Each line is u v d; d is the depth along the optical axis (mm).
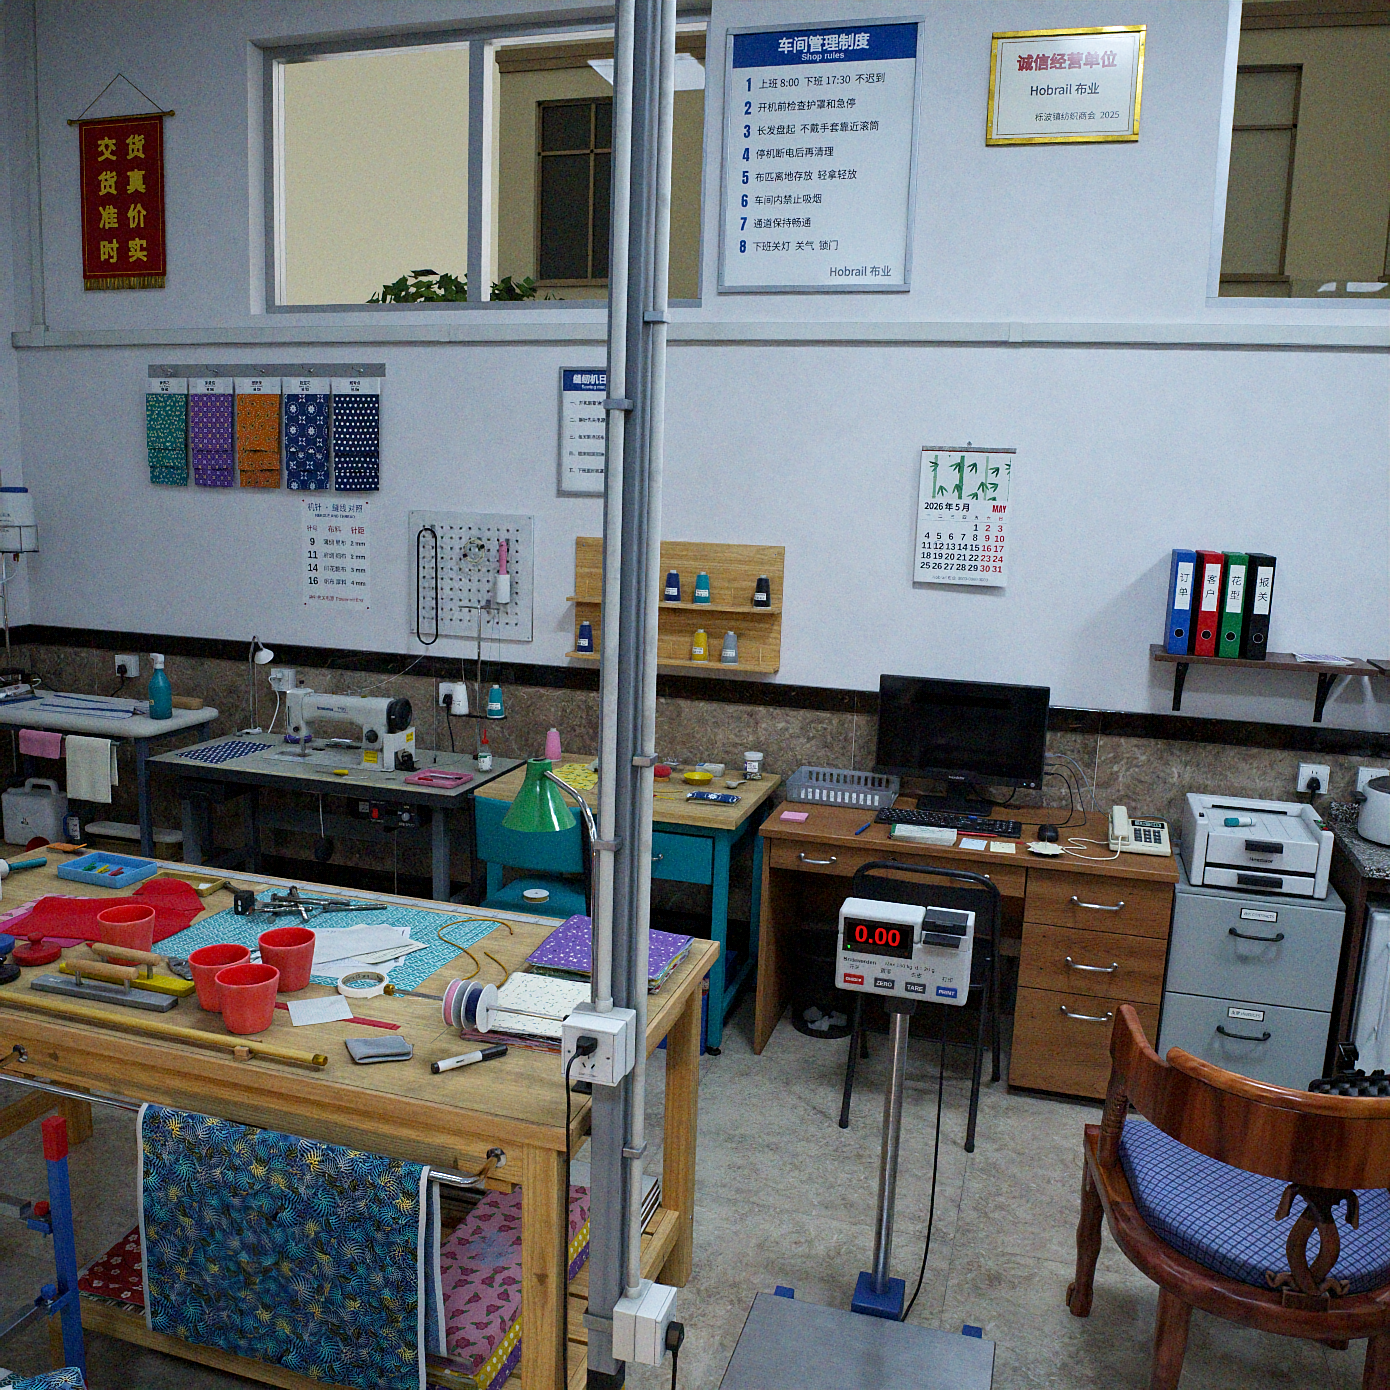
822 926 4382
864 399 4065
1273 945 3486
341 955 2499
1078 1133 3453
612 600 1718
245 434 4732
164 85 4636
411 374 4526
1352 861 3465
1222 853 3526
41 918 2620
